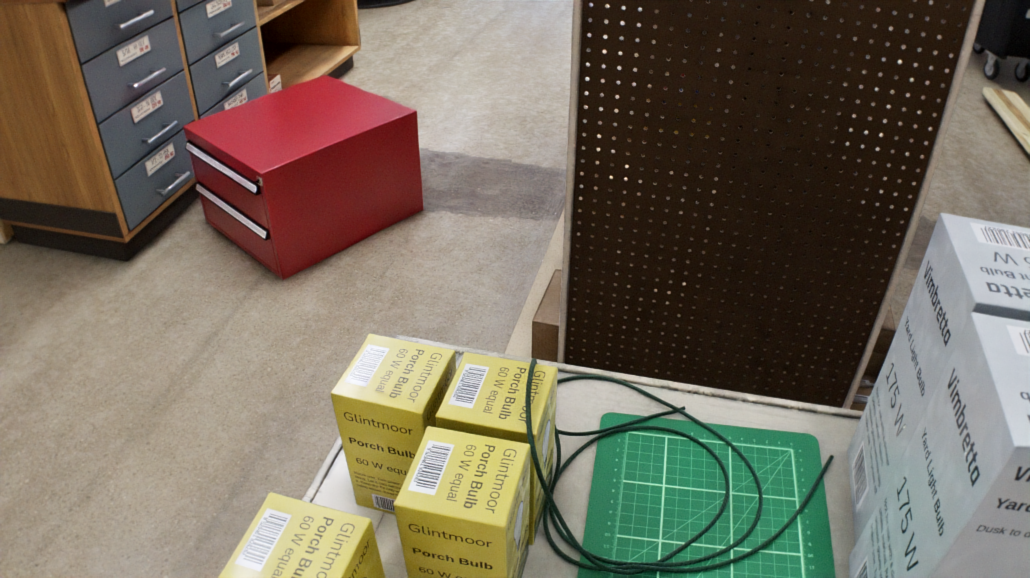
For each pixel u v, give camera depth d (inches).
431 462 16.46
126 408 68.58
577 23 45.04
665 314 57.53
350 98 92.79
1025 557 12.70
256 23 103.71
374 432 18.56
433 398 18.36
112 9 74.93
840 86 43.52
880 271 50.46
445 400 18.00
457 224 95.46
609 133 49.41
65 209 84.52
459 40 153.96
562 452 22.66
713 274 54.09
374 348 19.44
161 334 77.55
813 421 23.65
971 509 12.37
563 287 57.69
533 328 63.39
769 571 19.11
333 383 72.31
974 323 13.79
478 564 16.21
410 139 90.89
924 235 95.88
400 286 84.93
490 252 90.52
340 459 22.20
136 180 85.19
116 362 73.78
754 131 46.79
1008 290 14.64
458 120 120.85
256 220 83.28
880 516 17.46
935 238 17.32
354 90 94.95
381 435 18.56
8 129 79.15
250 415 68.55
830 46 42.21
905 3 39.43
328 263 88.40
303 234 84.86
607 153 50.34
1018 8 135.65
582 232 54.63
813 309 53.75
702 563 19.38
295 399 70.43
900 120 43.73
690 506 20.91
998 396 12.15
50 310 80.51
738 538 20.00
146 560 55.22
